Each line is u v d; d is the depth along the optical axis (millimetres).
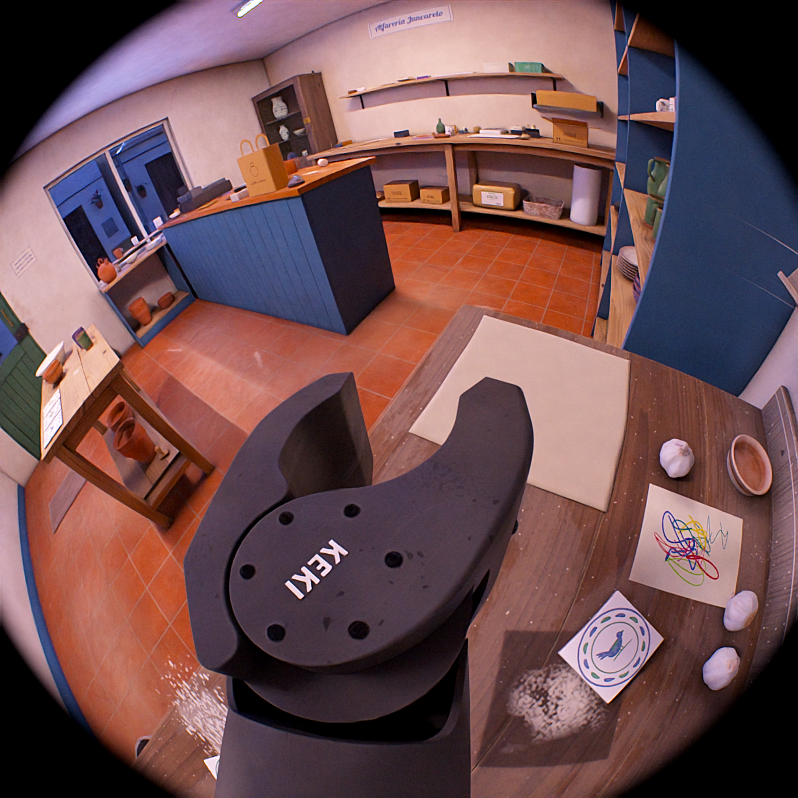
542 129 1875
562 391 414
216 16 768
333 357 1772
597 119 1528
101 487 874
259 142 2850
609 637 206
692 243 318
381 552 60
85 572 1055
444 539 61
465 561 56
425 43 1594
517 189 2234
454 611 59
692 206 277
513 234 2488
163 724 174
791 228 154
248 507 73
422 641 54
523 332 501
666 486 294
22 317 1369
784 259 195
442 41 1526
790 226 154
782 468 212
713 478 276
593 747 133
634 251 1022
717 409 333
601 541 280
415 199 2841
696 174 236
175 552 1137
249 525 68
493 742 169
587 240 2313
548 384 426
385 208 3432
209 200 1911
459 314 558
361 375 1642
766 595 147
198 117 2046
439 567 56
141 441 1153
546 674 207
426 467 78
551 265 2076
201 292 2636
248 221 1504
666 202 306
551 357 457
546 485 336
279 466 84
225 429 1569
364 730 53
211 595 52
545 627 240
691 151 216
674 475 282
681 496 280
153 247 2199
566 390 414
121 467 1260
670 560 239
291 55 2022
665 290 408
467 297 1935
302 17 1290
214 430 1579
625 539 273
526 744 159
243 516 70
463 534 61
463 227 2700
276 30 1418
